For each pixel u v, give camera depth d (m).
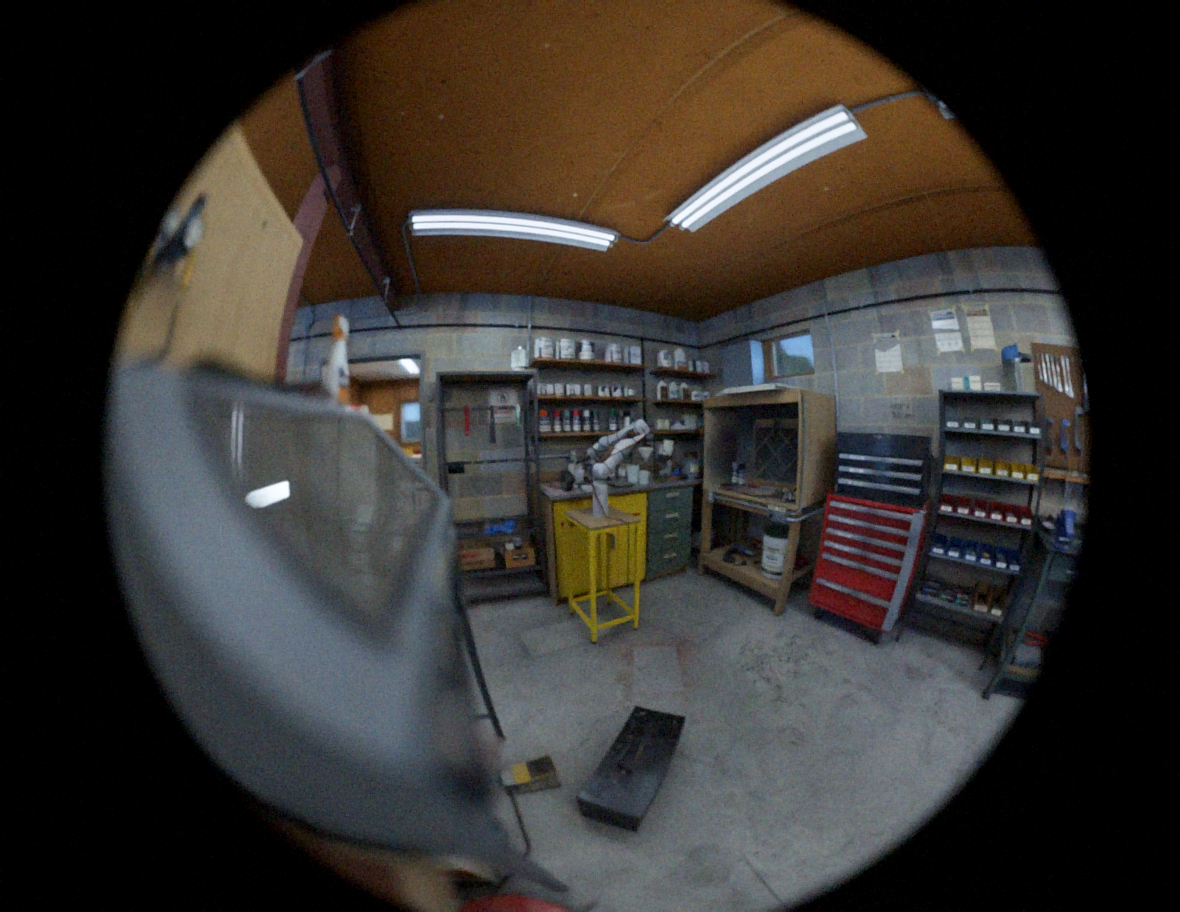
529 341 2.599
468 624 0.912
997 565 0.501
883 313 1.382
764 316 2.452
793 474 2.150
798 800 0.426
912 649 0.933
